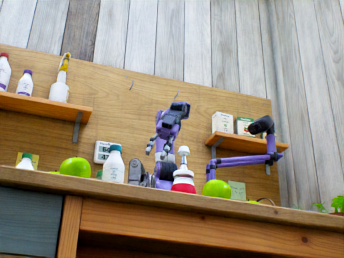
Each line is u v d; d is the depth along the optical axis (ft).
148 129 5.819
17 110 5.374
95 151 5.402
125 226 3.237
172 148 5.035
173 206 3.335
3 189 3.112
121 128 5.714
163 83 6.219
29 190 3.165
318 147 5.572
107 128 5.657
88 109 5.292
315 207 5.418
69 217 3.137
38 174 3.112
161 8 6.928
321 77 5.773
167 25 6.804
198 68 6.595
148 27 6.680
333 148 5.284
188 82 6.350
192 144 5.905
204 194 3.721
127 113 5.839
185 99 6.202
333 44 5.647
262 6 7.604
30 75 5.462
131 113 5.856
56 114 5.408
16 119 5.368
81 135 5.513
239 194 5.762
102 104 5.794
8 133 5.260
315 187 5.488
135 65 6.297
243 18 7.341
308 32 6.267
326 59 5.736
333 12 5.769
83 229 3.147
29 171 3.104
